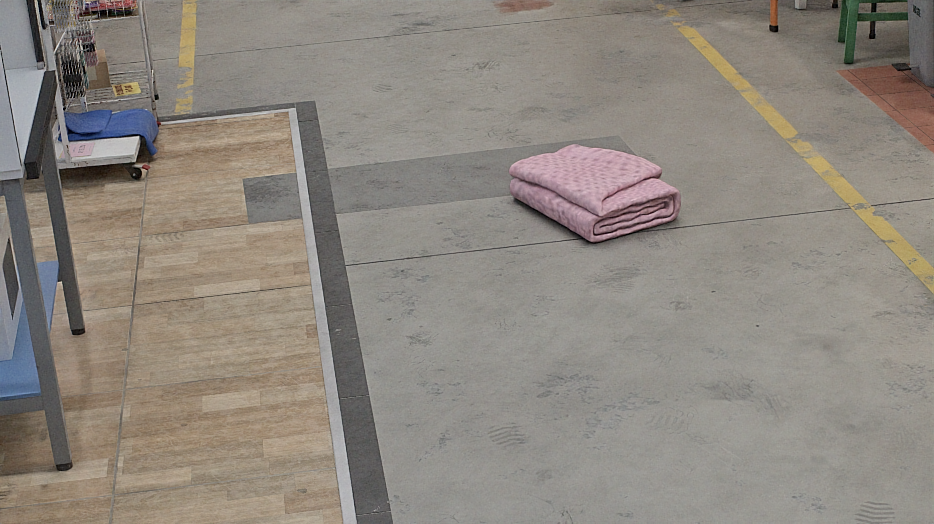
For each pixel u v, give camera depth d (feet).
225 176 20.272
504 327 15.937
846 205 18.170
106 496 13.530
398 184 19.635
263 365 15.524
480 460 13.683
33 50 15.406
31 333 13.433
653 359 15.130
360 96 22.838
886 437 13.590
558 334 15.724
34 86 14.870
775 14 24.307
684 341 15.420
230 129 21.903
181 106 22.946
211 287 17.244
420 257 17.608
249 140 21.446
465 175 19.766
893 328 15.383
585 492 13.124
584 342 15.535
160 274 17.641
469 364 15.275
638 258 17.223
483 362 15.294
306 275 17.370
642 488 13.123
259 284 17.236
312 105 22.594
